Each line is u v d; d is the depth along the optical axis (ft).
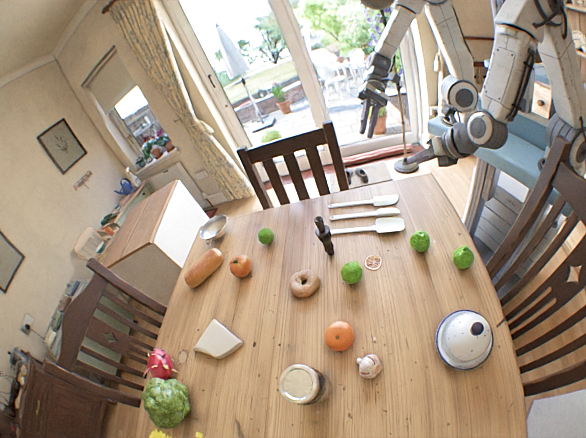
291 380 1.107
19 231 3.087
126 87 5.365
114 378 1.517
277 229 2.704
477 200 2.643
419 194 2.285
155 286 4.465
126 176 7.691
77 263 5.101
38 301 3.373
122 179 7.087
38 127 3.553
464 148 1.104
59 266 4.398
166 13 3.881
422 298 1.552
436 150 1.297
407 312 1.529
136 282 4.251
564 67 0.395
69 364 1.129
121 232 4.661
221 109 6.563
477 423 0.766
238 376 1.603
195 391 1.580
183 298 2.446
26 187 3.363
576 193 0.622
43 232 3.968
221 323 2.036
